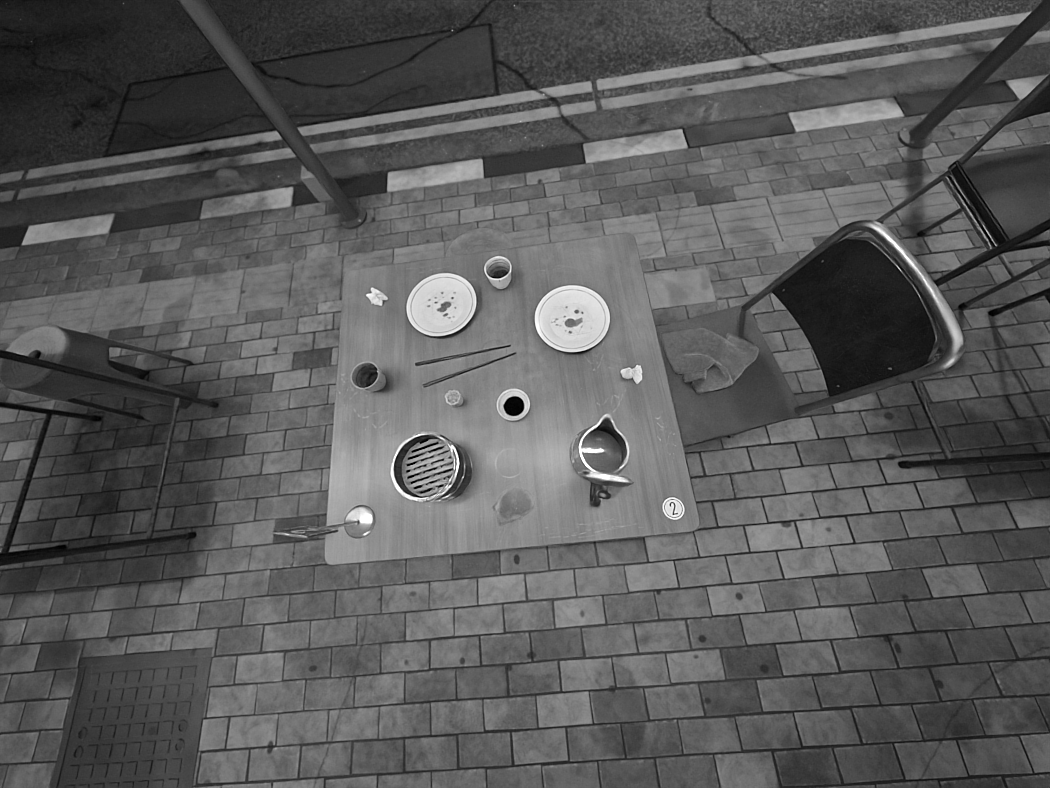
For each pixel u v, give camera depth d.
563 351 0.758
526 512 0.668
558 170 1.872
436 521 0.676
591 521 0.654
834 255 0.777
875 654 1.161
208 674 1.303
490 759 1.163
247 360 1.686
